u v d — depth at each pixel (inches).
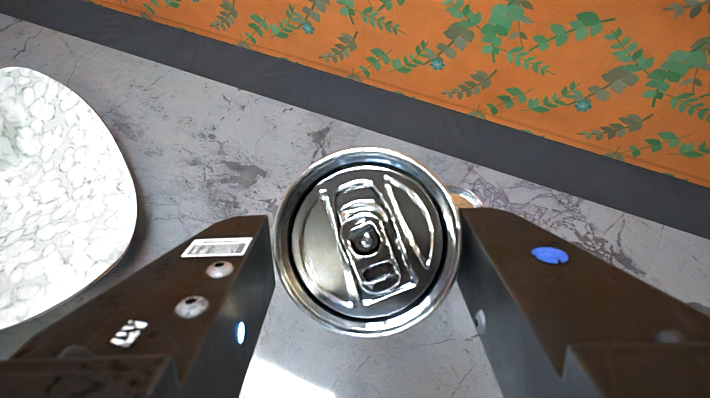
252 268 4.48
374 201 4.98
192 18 24.03
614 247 18.03
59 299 14.67
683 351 2.41
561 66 17.81
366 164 5.12
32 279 15.20
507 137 21.15
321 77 23.16
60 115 19.74
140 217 18.55
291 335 16.05
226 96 22.24
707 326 3.01
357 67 22.25
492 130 21.37
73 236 16.39
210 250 4.41
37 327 16.08
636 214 18.98
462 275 5.18
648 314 3.16
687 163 19.16
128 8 25.44
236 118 21.48
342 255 4.92
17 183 18.88
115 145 18.54
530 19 16.73
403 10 18.57
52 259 15.75
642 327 3.02
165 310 3.45
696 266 17.61
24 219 17.88
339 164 5.02
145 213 18.65
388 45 20.37
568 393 2.50
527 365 3.15
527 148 20.82
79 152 19.02
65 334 3.22
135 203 17.09
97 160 18.51
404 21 18.99
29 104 19.93
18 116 19.74
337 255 4.95
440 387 15.16
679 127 17.92
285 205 4.92
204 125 21.23
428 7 18.01
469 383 15.24
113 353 2.99
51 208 17.93
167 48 24.24
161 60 23.74
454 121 21.65
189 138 20.80
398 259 4.91
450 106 21.93
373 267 4.92
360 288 4.90
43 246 16.18
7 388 2.34
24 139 19.67
